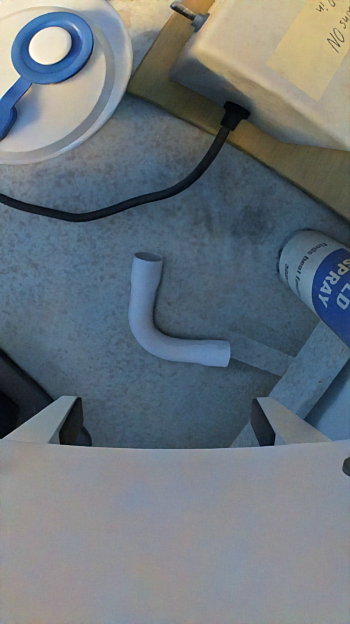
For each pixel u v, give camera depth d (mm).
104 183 268
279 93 152
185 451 73
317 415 363
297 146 260
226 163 276
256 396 387
